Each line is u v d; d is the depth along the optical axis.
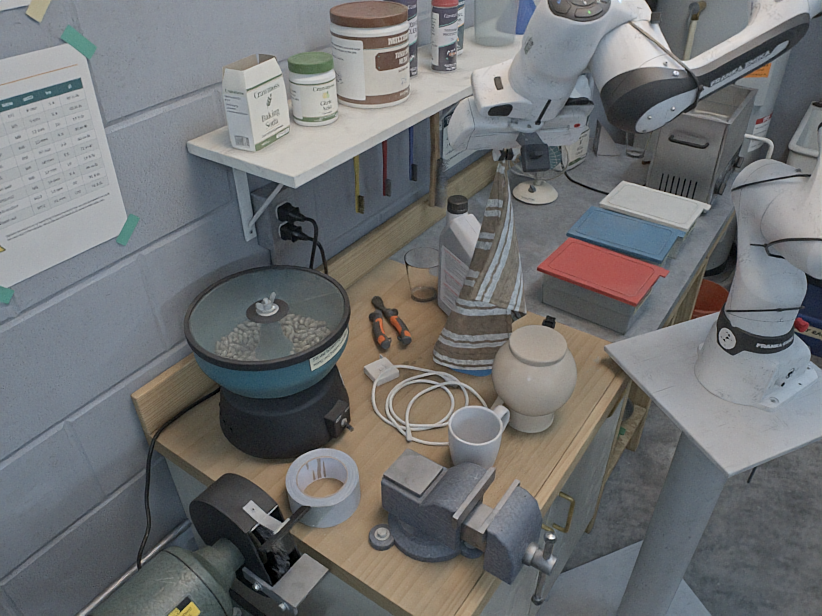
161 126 0.972
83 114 0.862
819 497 2.074
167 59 0.940
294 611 0.860
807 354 1.129
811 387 1.151
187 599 0.785
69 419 1.012
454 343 1.225
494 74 0.859
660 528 1.411
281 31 1.099
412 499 0.910
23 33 0.765
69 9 0.802
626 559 1.901
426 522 0.917
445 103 1.163
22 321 0.891
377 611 0.985
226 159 0.975
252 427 1.048
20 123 0.798
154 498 1.228
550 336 1.079
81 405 1.020
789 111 2.689
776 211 0.945
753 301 1.030
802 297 1.018
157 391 1.116
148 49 0.909
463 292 1.182
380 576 0.916
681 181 1.725
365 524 0.986
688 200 1.606
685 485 1.301
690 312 2.235
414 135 1.542
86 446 1.055
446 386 1.228
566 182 1.916
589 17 0.723
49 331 0.931
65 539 1.080
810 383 1.148
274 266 1.131
